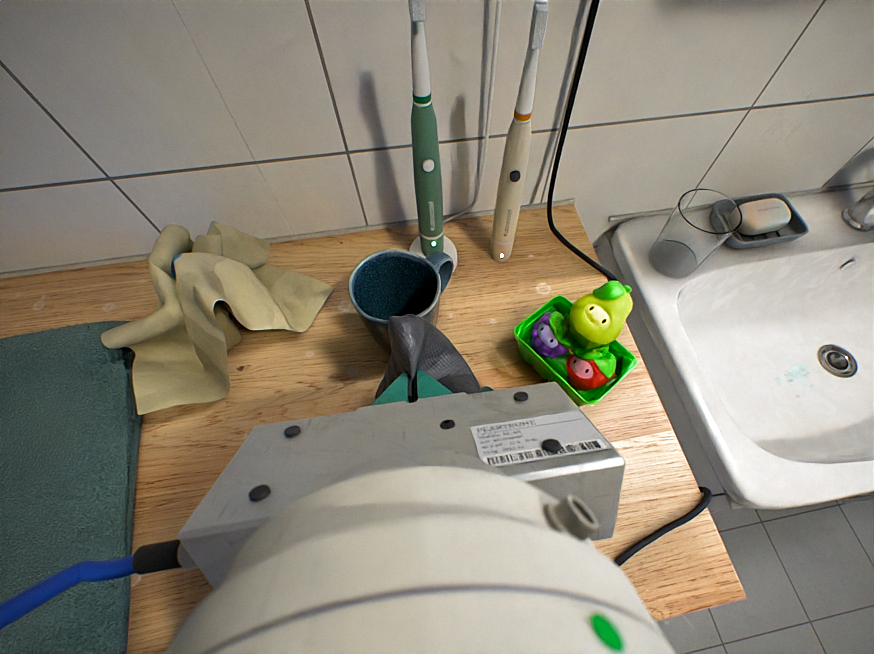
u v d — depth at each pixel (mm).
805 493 400
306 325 422
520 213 502
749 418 578
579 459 111
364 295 362
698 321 629
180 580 321
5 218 388
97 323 382
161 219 422
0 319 421
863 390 605
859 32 384
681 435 484
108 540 317
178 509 344
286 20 292
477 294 447
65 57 287
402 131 386
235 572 64
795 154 516
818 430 572
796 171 546
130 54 292
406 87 350
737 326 643
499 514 62
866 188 593
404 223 487
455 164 431
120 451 349
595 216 550
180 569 324
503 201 386
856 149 530
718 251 534
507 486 71
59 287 440
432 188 358
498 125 399
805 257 550
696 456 463
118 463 344
